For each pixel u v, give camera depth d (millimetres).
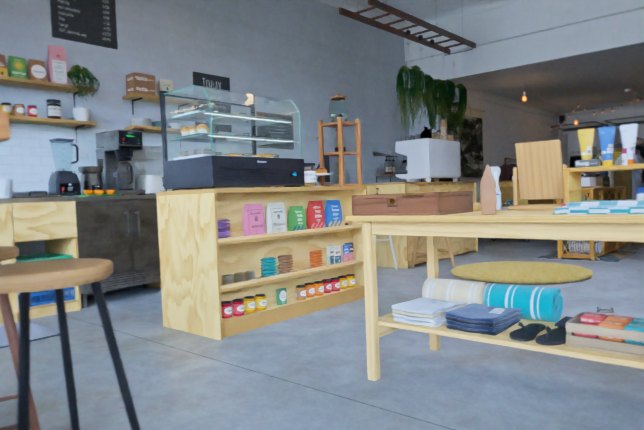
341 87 7524
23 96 4387
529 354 2631
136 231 4491
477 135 9538
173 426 1946
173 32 5462
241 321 3264
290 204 3758
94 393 2315
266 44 6440
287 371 2511
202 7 5734
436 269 2747
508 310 2213
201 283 3202
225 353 2841
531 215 1813
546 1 7228
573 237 1763
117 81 5004
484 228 1970
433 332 2182
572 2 7010
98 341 3187
